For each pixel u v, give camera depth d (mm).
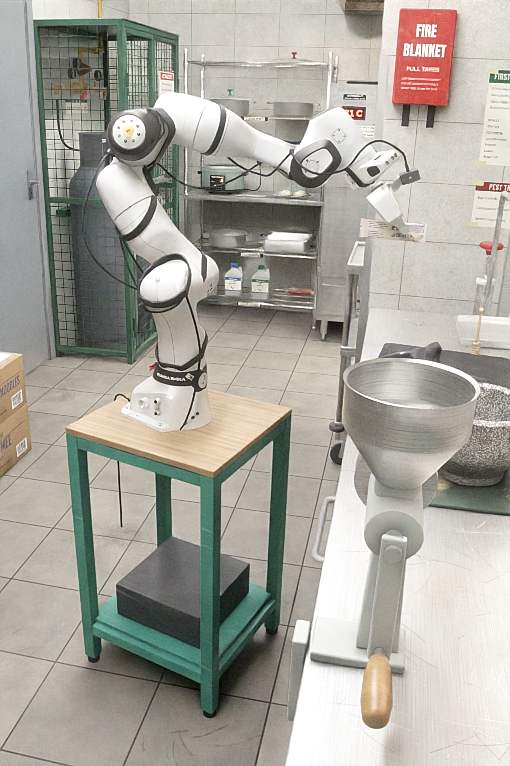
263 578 2266
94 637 1861
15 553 2345
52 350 4081
